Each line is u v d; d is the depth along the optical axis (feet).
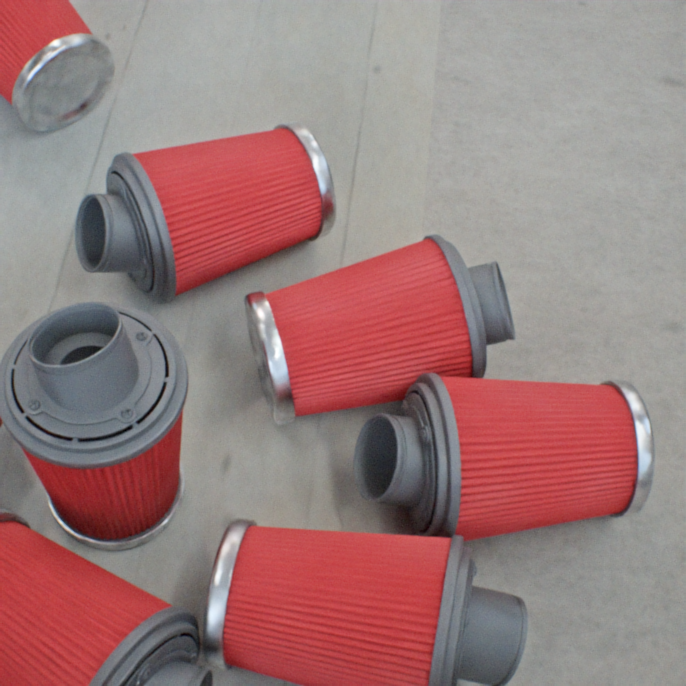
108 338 1.863
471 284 2.108
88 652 1.685
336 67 2.784
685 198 2.620
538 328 2.396
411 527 2.135
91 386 1.752
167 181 2.193
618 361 2.362
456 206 2.564
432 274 2.111
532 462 1.949
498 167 2.635
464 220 2.543
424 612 1.753
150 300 2.379
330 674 1.794
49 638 1.711
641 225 2.567
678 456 2.247
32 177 2.543
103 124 2.641
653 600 2.078
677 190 2.632
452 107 2.732
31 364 1.825
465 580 1.789
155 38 2.808
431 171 2.616
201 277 2.274
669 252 2.529
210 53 2.788
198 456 2.190
